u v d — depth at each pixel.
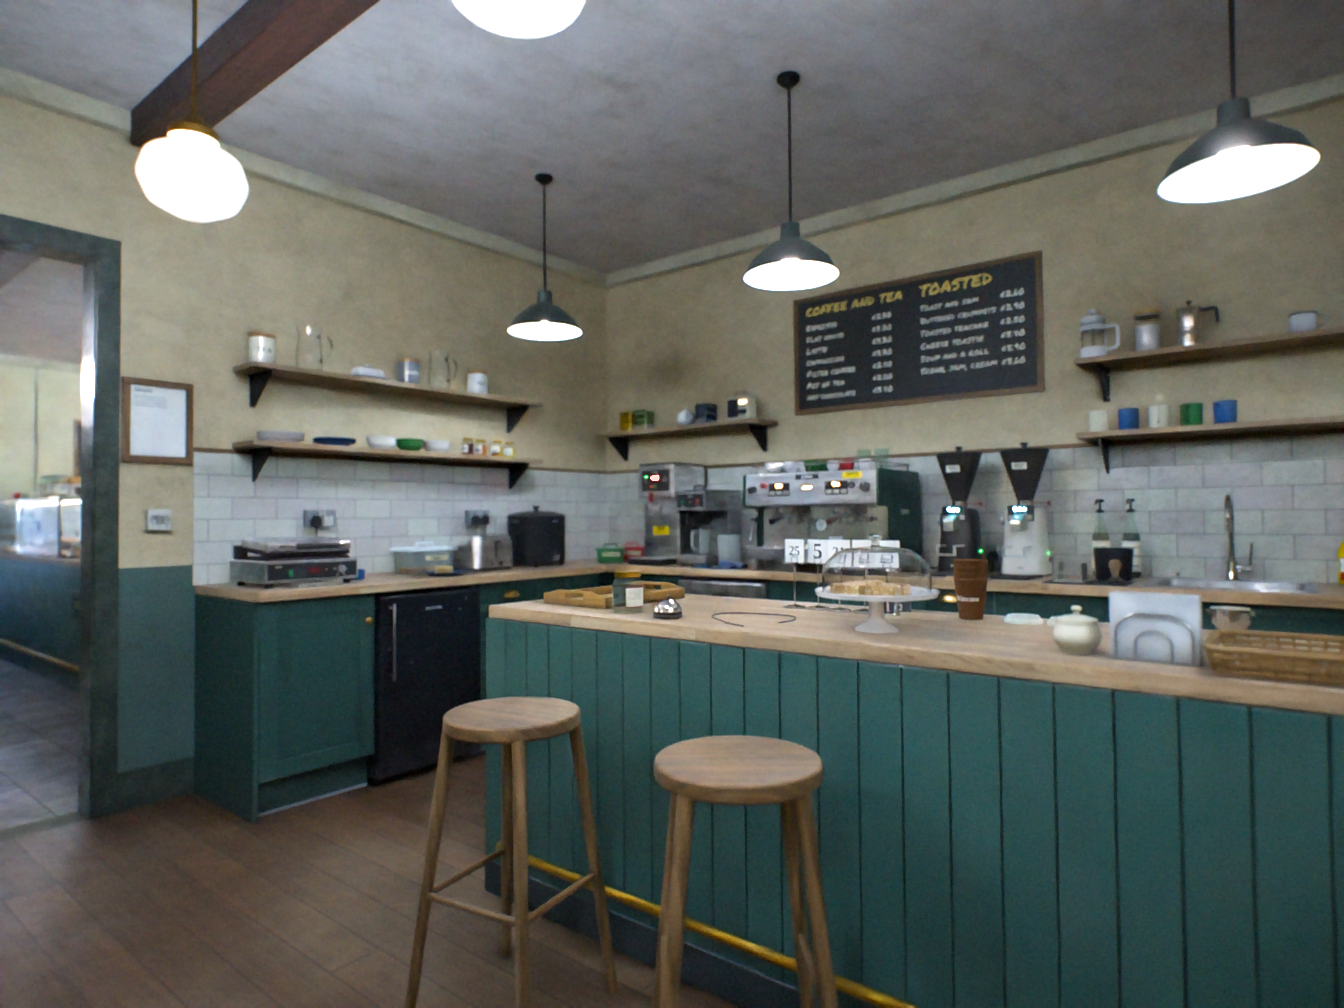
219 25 2.709
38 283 5.616
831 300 4.466
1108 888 1.425
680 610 2.201
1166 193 2.308
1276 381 3.217
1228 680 1.330
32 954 2.170
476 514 4.602
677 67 2.986
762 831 1.883
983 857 1.563
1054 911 1.481
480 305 4.721
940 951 1.614
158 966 2.106
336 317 4.010
